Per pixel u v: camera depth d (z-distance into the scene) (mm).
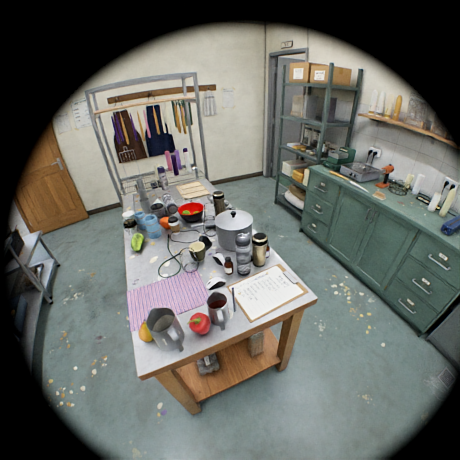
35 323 1592
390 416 1243
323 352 1623
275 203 3457
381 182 1928
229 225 1118
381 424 1214
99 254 2588
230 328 847
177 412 1327
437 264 1371
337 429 1225
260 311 899
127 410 1320
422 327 1605
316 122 2158
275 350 1451
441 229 1332
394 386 1390
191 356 772
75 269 2387
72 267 2415
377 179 2026
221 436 1224
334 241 2320
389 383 1410
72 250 2671
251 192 3809
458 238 1281
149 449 1151
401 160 1889
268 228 2929
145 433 1221
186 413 1323
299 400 1374
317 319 1847
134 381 1472
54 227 3060
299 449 1157
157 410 1331
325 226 2364
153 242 1288
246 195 3721
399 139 1827
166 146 3290
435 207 1517
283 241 2700
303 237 2756
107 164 1663
